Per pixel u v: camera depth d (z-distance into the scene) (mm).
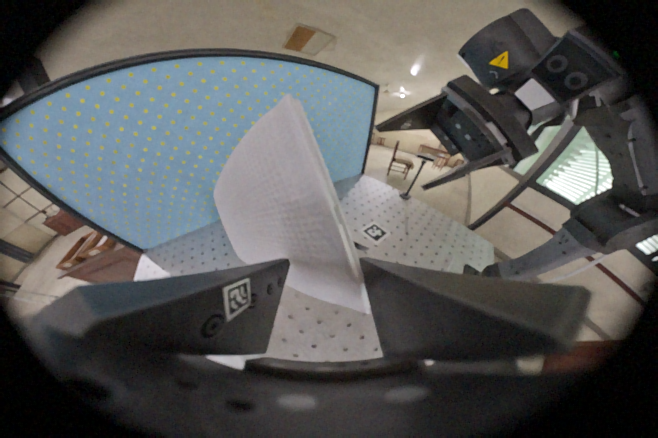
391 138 5509
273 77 226
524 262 82
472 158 76
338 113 446
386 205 572
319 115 413
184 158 250
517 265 93
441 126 88
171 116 156
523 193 475
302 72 247
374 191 676
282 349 131
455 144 87
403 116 71
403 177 2493
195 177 307
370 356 116
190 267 270
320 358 118
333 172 701
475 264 266
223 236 404
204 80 141
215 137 273
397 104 3615
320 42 729
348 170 765
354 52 955
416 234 418
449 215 1440
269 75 215
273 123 65
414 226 453
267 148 72
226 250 350
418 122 86
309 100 344
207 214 412
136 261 309
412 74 1391
